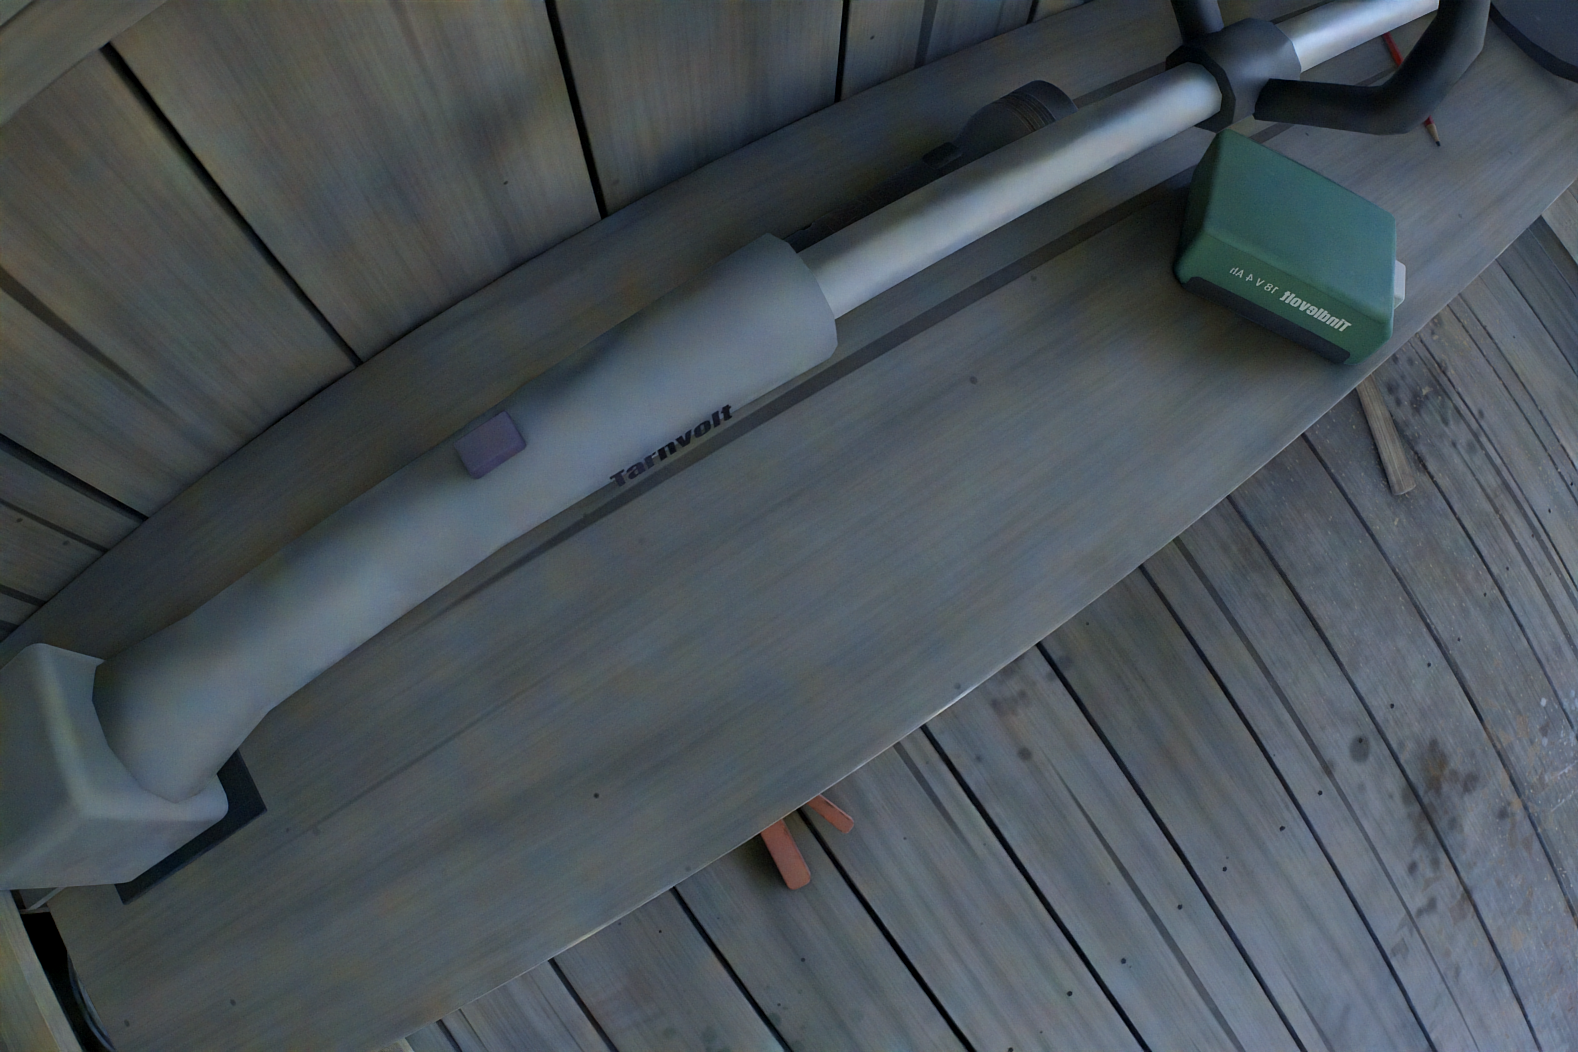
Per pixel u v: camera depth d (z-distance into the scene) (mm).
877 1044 774
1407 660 874
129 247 261
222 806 287
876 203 394
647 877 348
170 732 243
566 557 383
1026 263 423
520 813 354
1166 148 447
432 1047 764
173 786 252
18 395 271
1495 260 1029
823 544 385
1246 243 371
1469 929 786
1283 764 845
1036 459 396
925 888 817
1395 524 914
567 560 382
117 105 212
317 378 399
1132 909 808
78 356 282
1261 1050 762
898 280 297
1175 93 307
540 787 357
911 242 290
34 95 112
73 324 268
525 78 324
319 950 335
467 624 375
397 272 377
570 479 272
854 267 287
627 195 431
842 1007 785
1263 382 409
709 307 270
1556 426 959
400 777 357
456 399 402
